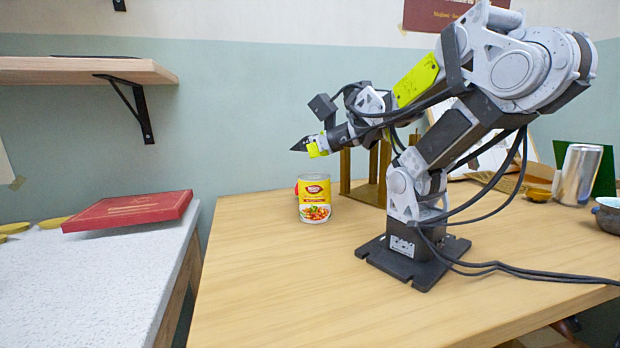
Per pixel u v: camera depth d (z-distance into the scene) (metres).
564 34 0.207
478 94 0.269
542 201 0.624
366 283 0.355
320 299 0.328
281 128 0.765
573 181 0.572
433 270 0.362
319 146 0.457
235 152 0.742
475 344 0.277
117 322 0.303
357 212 0.599
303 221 0.559
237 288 0.354
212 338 0.277
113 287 0.366
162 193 0.648
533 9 0.932
